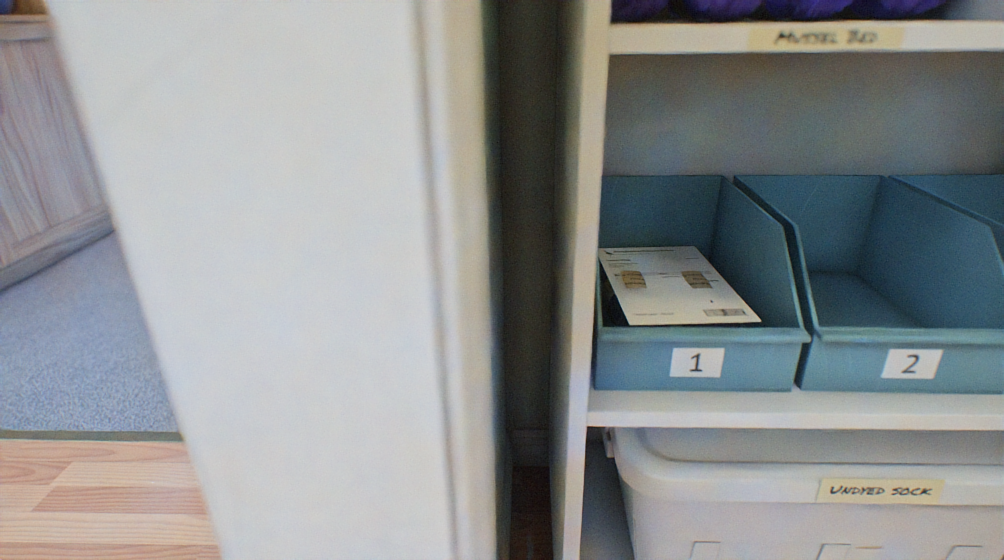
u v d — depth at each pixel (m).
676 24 0.476
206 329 0.250
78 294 1.839
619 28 0.419
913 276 0.717
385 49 0.200
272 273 0.238
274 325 0.249
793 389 0.595
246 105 0.210
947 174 0.848
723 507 0.674
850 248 0.834
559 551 0.722
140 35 0.201
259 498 0.292
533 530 0.982
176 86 0.207
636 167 0.857
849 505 0.666
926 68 0.788
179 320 0.249
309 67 0.203
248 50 0.202
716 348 0.571
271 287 0.241
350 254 0.233
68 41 0.207
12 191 1.874
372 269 0.236
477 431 0.305
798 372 0.597
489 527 0.360
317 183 0.221
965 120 0.815
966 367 0.571
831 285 0.808
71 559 0.939
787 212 0.816
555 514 0.822
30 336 1.599
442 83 0.210
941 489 0.618
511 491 1.046
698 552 0.722
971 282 0.621
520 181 0.894
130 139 0.216
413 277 0.237
